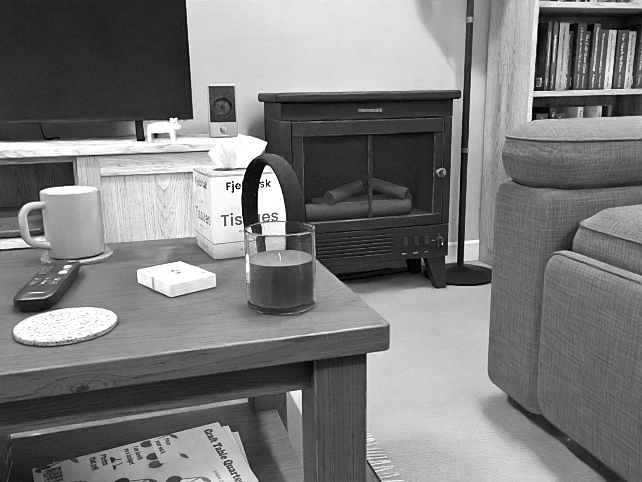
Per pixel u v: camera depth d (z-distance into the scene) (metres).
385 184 2.227
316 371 0.679
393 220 2.135
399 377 1.568
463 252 2.380
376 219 2.117
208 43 2.154
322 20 2.245
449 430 1.323
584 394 1.077
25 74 1.783
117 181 1.732
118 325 0.679
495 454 1.236
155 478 0.899
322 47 2.266
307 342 0.647
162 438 1.002
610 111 2.368
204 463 0.933
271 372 0.687
